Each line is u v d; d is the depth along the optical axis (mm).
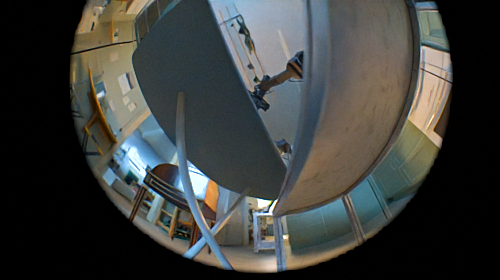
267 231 1808
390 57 122
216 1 1914
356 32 78
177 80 280
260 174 401
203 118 313
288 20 2073
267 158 366
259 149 350
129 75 1096
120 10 517
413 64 118
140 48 242
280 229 212
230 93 293
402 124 157
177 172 536
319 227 397
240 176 407
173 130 331
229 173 400
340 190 315
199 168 398
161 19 225
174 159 1511
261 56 2260
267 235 1527
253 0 1945
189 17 235
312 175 136
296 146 161
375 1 93
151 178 326
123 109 807
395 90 144
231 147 346
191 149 357
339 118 103
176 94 291
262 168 386
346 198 293
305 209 334
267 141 340
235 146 345
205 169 397
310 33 116
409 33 96
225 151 353
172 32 242
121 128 635
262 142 341
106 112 409
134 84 1200
